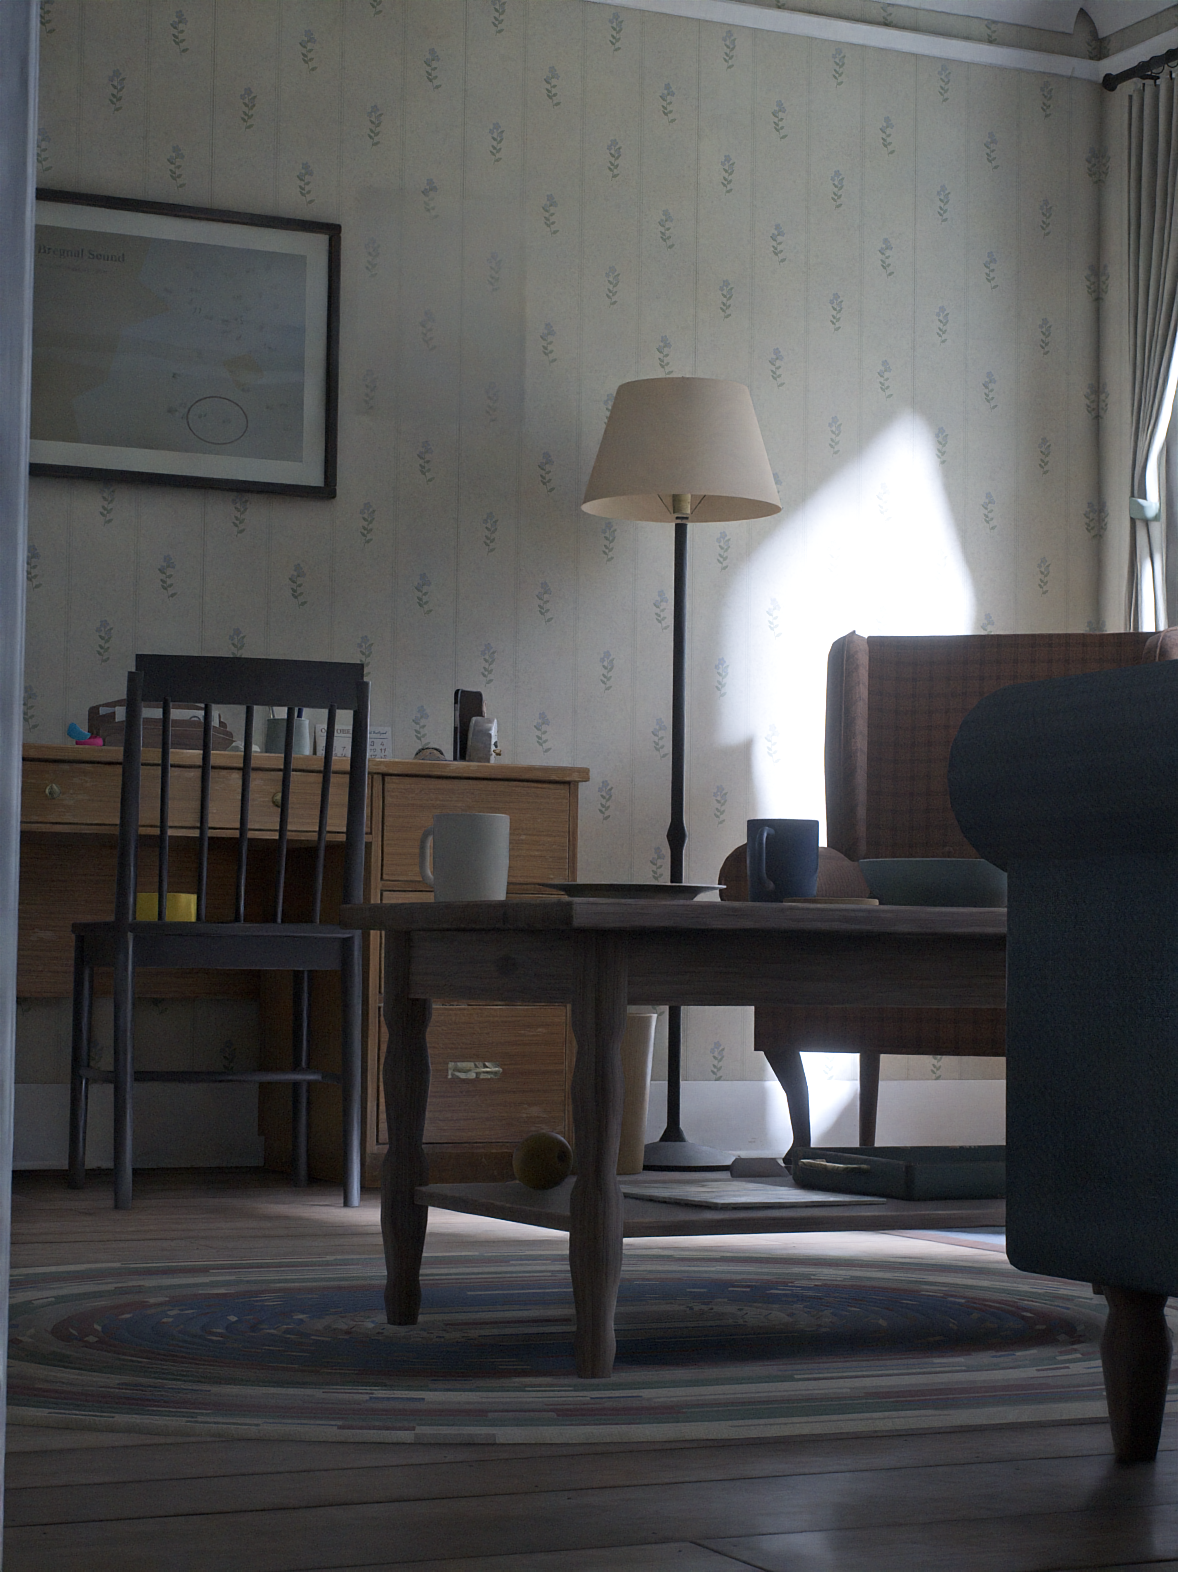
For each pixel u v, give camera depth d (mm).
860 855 6234
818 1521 2259
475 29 6360
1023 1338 3324
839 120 6723
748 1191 3283
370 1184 5504
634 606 6457
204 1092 6001
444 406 6293
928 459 6781
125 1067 4977
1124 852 2436
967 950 3162
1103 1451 2604
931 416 6789
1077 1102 2487
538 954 3086
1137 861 2425
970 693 6295
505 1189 3346
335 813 5476
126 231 6009
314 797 5460
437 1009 5542
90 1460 2484
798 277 6661
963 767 2578
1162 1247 2375
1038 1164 2530
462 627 6288
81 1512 2252
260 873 6011
